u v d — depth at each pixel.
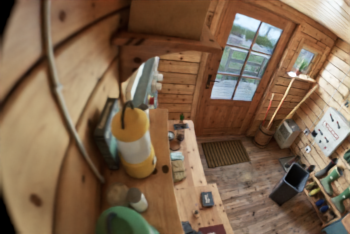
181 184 1.011
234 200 1.857
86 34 0.143
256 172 2.342
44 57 0.060
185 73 1.617
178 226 0.257
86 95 0.184
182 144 1.279
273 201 2.045
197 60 1.572
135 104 0.510
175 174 1.027
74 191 0.113
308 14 1.509
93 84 0.211
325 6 0.755
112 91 0.338
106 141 0.216
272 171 2.471
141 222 0.132
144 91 0.583
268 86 2.293
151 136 0.393
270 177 2.363
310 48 2.093
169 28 0.364
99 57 0.220
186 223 0.662
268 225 1.732
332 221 1.768
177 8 0.336
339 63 2.157
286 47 1.955
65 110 0.110
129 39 0.288
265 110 2.602
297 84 2.498
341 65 2.130
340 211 1.753
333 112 2.165
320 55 2.262
